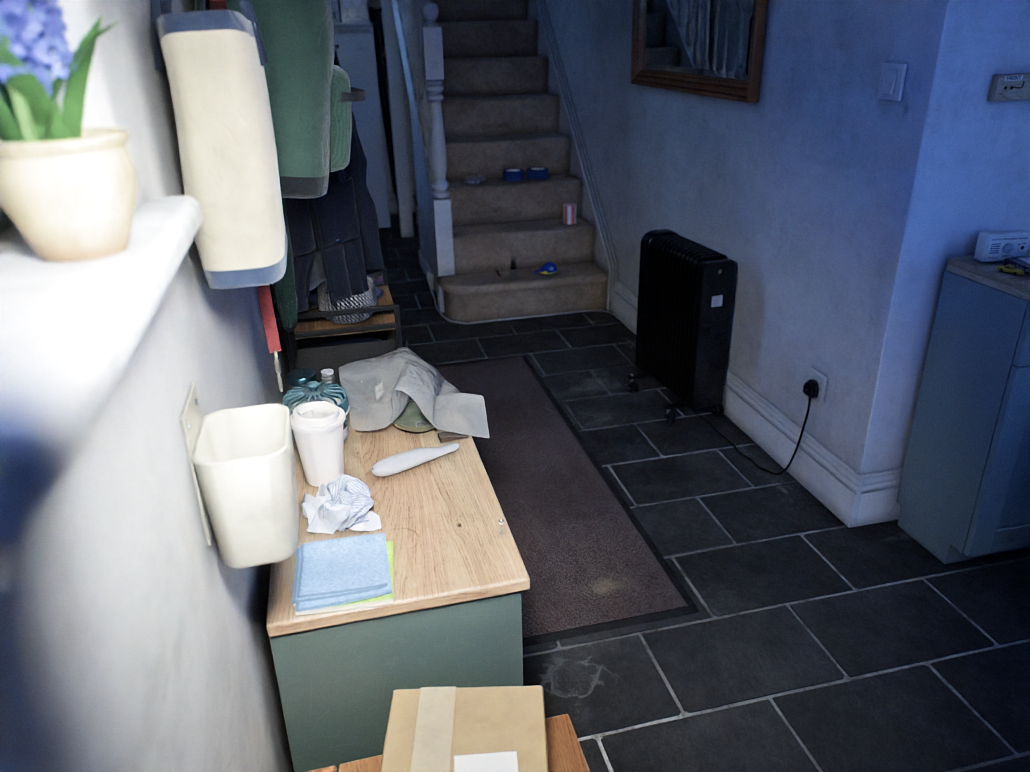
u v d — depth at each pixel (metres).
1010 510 2.071
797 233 2.454
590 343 3.733
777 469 2.652
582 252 4.249
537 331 3.896
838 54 2.171
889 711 1.723
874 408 2.206
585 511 2.434
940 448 2.138
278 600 1.071
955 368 2.053
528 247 4.157
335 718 1.126
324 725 1.126
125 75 0.710
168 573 0.650
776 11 2.431
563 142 4.433
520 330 3.909
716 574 2.155
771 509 2.437
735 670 1.837
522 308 4.058
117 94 0.673
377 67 5.528
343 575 1.103
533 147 4.406
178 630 0.661
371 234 1.922
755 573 2.156
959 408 2.055
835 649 1.892
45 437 0.313
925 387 2.166
